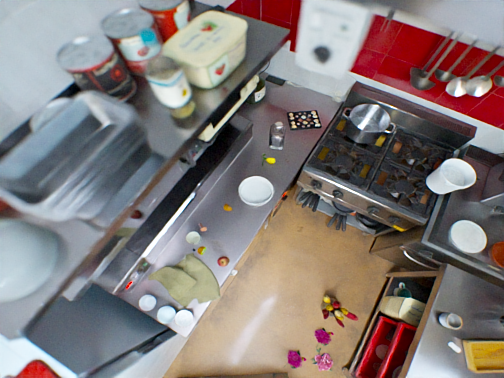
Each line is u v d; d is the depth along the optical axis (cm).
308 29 47.2
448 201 142.7
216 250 138.6
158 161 70.2
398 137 160.4
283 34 92.5
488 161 153.2
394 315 162.1
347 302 202.3
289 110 177.5
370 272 211.9
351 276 210.4
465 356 118.4
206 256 137.2
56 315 89.3
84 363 72.4
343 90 174.3
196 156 111.6
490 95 129.0
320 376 181.5
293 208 233.5
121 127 53.7
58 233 61.7
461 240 132.6
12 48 59.8
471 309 127.5
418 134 161.1
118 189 66.0
